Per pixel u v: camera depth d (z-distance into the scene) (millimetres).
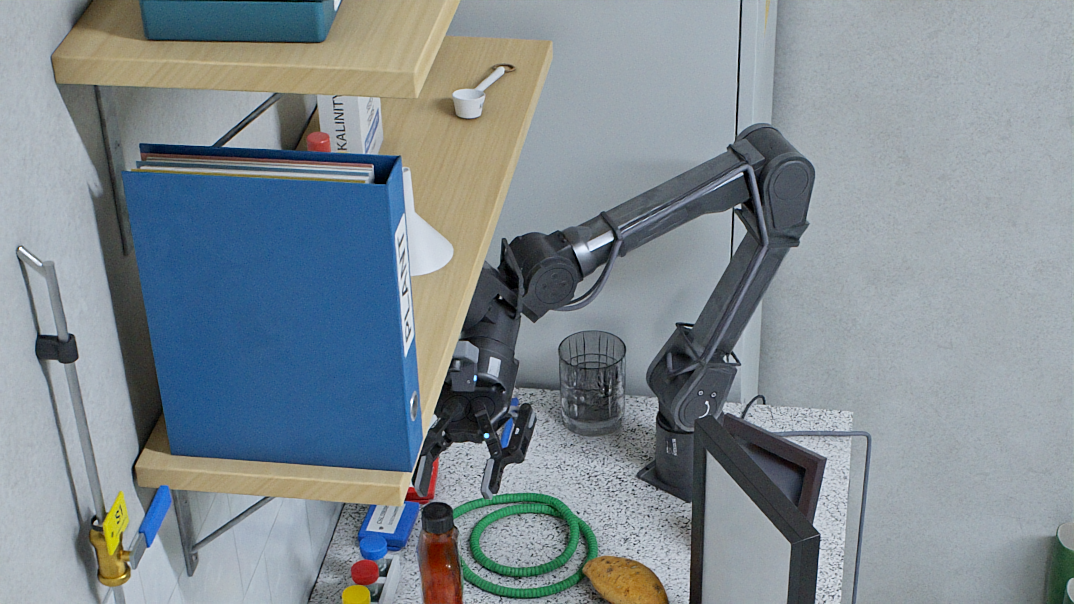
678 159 2309
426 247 1830
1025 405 3057
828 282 2962
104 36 1401
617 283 2431
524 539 2296
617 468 2394
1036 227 2854
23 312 1377
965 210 2852
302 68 1361
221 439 1609
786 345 3045
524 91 2096
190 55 1376
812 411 2476
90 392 1518
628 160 2318
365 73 1358
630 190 2344
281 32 1380
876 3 2666
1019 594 3303
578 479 2378
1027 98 2725
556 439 2438
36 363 1408
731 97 2248
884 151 2809
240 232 1477
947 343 3003
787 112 2790
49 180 1401
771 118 2776
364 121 1927
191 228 1480
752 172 2102
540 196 2366
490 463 2049
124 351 1584
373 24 1407
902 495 3202
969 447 3123
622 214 2115
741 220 2202
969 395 3059
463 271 1831
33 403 1409
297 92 1374
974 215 2856
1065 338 2969
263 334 1535
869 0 2664
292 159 1479
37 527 1436
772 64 2666
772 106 2787
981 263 2905
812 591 1915
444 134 2028
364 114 1924
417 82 1361
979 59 2698
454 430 2079
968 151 2791
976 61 2700
